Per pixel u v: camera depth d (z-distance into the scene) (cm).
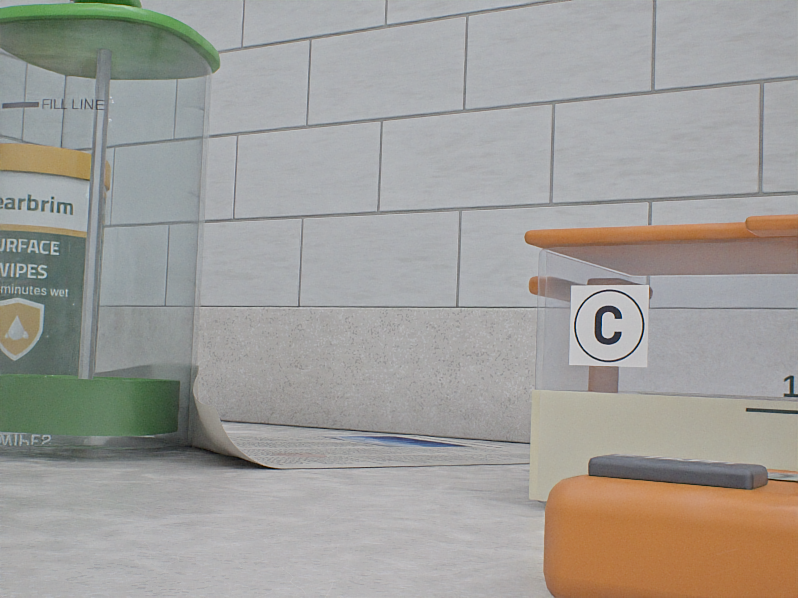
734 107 73.2
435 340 82.3
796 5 71.6
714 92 74.0
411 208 85.6
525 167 80.8
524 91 81.3
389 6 88.2
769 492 20.3
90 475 45.8
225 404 92.3
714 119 73.8
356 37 89.6
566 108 79.5
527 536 33.3
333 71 90.6
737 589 19.8
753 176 72.2
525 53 81.6
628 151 76.8
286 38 93.4
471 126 83.4
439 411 81.7
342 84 90.0
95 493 39.8
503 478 51.4
